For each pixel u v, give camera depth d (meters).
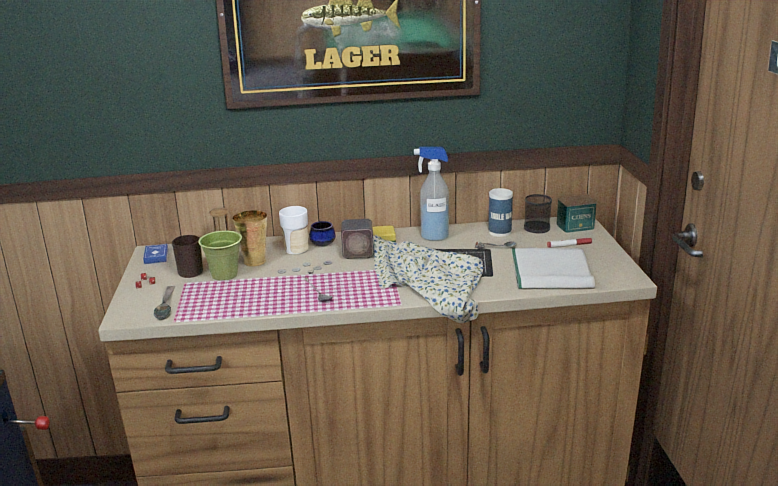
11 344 2.481
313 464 2.184
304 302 2.016
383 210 2.432
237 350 2.010
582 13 2.248
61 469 2.693
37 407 2.587
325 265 2.217
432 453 2.220
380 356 2.069
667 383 2.362
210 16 2.141
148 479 2.149
